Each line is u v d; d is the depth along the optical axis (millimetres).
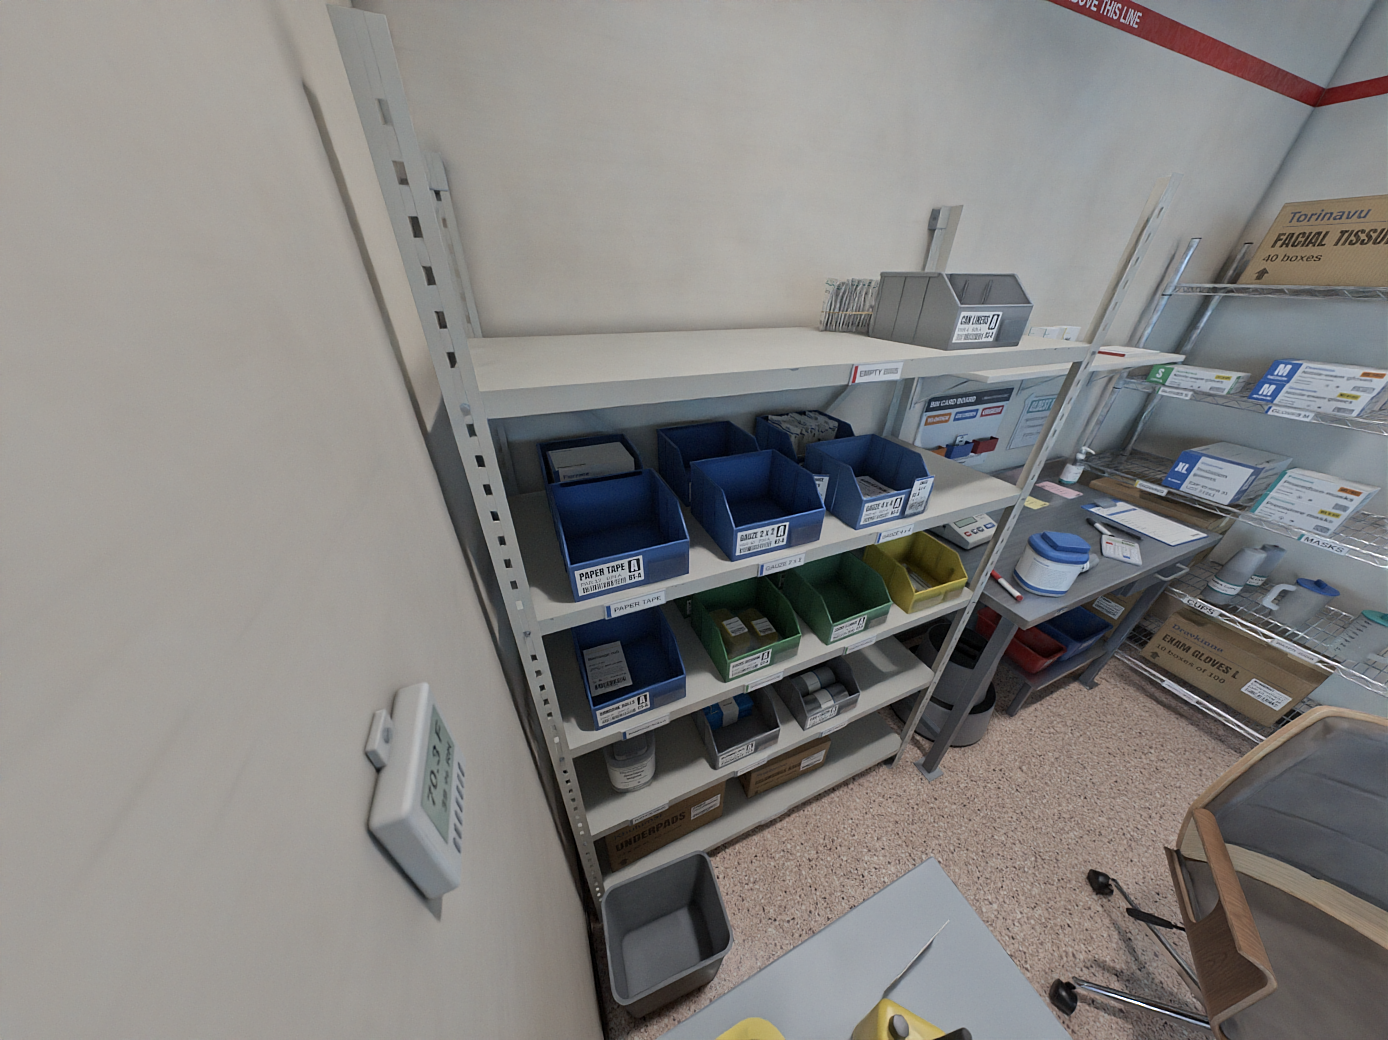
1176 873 985
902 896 507
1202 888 991
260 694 145
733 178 877
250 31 247
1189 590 2054
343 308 303
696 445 1104
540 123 719
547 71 693
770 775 1418
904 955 463
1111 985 1169
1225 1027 788
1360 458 1564
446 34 631
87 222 118
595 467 866
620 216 830
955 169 1068
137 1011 91
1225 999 777
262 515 166
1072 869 1398
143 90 150
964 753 1735
